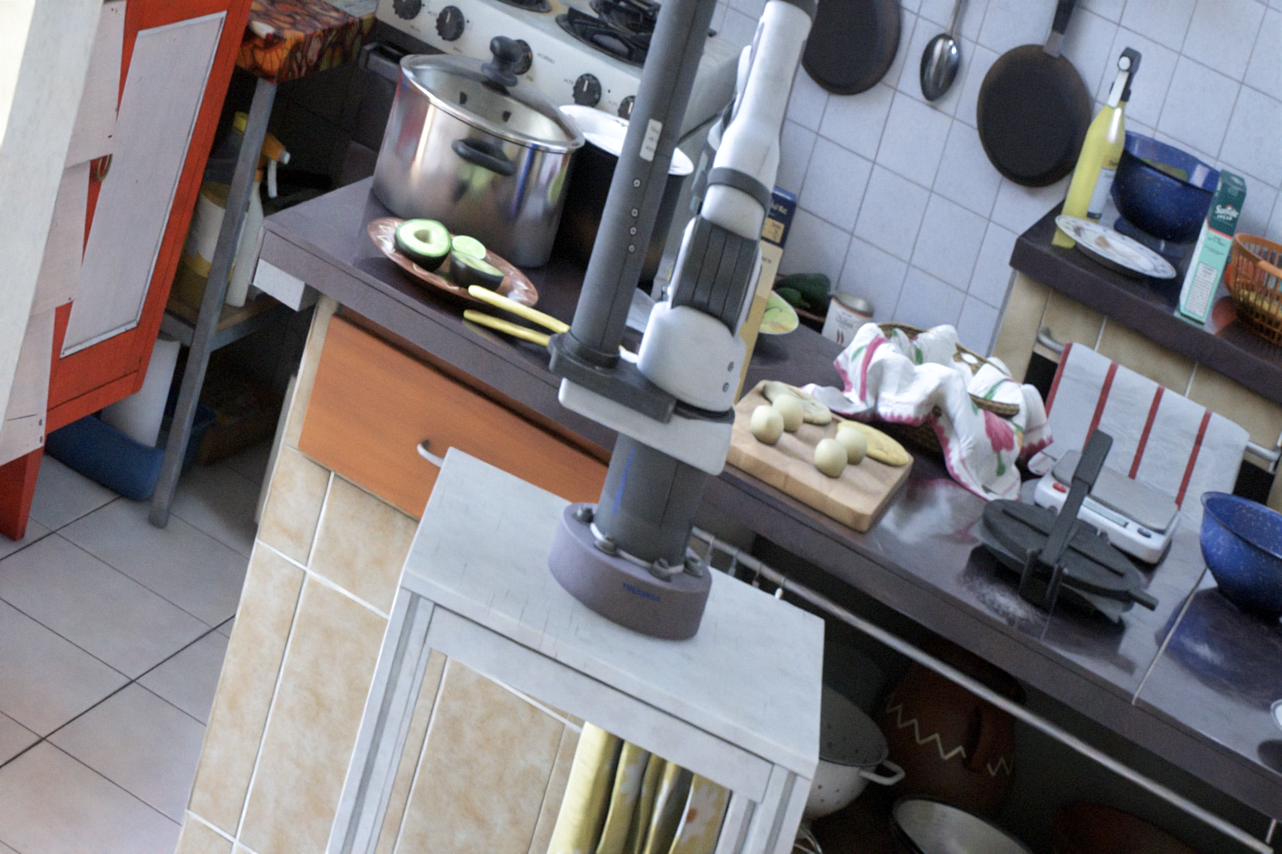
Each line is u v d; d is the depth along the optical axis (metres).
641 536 3.448
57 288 4.986
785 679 3.469
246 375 6.531
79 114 4.873
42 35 2.946
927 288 5.911
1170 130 5.691
